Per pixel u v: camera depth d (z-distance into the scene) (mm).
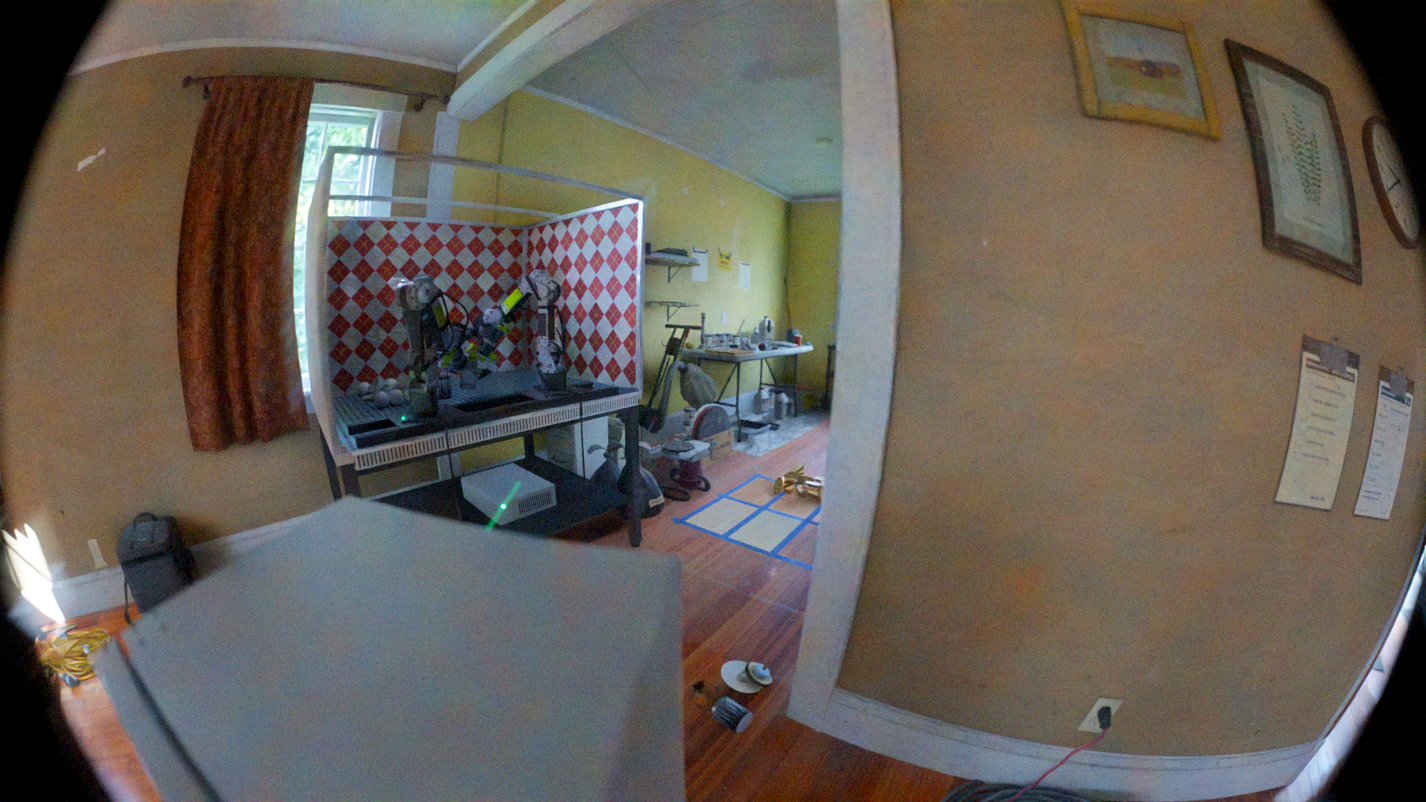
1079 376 581
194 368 897
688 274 3643
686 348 3774
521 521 1650
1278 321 305
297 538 335
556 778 171
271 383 1228
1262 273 315
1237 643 346
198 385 911
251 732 108
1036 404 633
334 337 1451
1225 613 383
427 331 1117
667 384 2939
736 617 1491
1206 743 334
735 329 4383
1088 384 572
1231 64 220
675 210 3373
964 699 751
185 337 850
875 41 643
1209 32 223
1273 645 268
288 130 1029
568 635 295
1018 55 512
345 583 293
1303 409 272
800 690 988
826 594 908
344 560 325
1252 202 298
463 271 1945
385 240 1570
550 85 2104
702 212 3662
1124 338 521
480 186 2017
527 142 2182
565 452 2423
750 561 1875
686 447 2495
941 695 784
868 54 659
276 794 81
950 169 649
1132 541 535
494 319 1530
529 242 2193
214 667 132
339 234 1376
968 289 675
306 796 94
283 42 833
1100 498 573
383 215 1599
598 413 1608
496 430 1261
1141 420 517
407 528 411
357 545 356
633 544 1952
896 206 698
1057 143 523
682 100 2441
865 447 814
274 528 1288
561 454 2445
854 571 856
